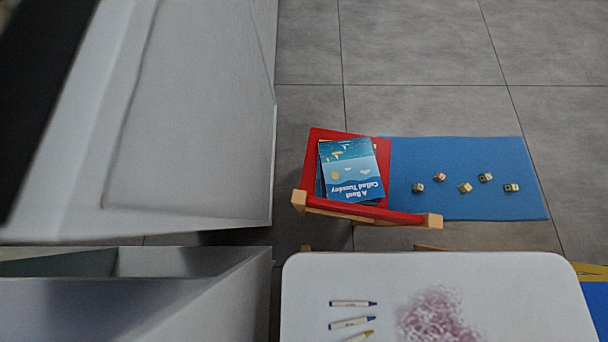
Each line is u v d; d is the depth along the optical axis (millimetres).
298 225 838
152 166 185
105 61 136
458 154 928
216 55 319
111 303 317
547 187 892
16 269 452
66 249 624
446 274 372
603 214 860
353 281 368
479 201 865
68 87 130
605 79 1061
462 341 342
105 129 130
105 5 151
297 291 362
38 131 116
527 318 353
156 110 190
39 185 111
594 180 903
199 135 268
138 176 170
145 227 163
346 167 569
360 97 1018
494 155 928
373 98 1017
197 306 217
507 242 825
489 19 1177
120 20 146
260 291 526
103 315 312
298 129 964
